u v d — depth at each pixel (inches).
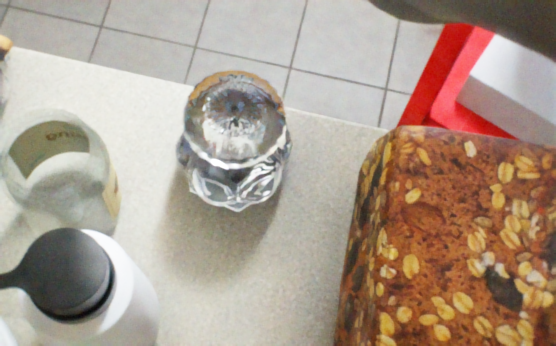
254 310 23.18
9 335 21.75
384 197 19.32
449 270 18.78
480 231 19.13
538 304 18.74
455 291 18.64
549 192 19.70
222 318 23.06
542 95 51.90
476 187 19.43
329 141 25.21
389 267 18.65
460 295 18.62
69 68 25.72
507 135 55.15
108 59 65.60
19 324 22.74
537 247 19.23
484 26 9.40
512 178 19.59
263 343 22.85
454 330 18.35
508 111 53.07
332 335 23.02
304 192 24.56
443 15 10.09
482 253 18.98
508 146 19.78
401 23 68.09
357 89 65.64
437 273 18.73
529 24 8.71
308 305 23.31
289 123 25.37
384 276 18.60
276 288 23.44
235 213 24.22
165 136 25.02
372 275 19.14
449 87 56.29
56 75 25.61
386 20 68.13
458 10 9.29
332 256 23.87
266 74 65.76
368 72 66.25
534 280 18.93
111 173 21.56
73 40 66.09
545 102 51.72
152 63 65.65
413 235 18.94
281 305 23.27
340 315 21.49
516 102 51.74
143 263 23.53
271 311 23.19
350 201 24.52
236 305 23.21
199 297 23.25
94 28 66.58
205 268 23.56
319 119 25.47
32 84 25.46
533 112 51.52
